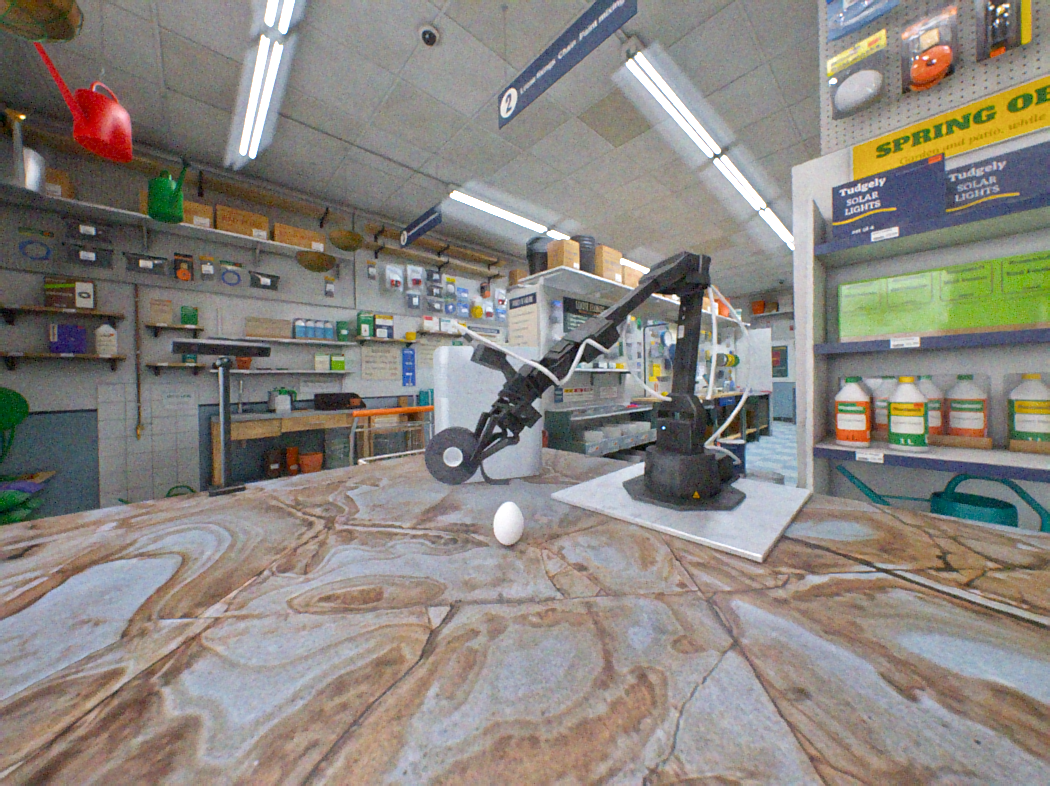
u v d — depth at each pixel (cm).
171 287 320.2
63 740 23.3
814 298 126.3
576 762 21.4
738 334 707.5
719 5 204.1
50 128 274.9
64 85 170.7
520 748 22.3
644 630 32.5
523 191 400.4
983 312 111.7
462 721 24.1
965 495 110.4
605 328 56.9
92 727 24.2
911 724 23.3
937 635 31.1
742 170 365.5
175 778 20.9
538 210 445.8
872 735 22.6
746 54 235.5
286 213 379.8
